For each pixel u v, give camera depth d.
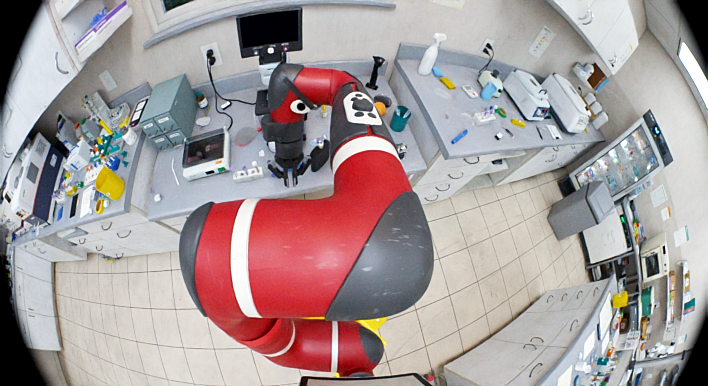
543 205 1.979
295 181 0.630
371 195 0.183
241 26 0.408
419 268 0.152
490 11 0.777
